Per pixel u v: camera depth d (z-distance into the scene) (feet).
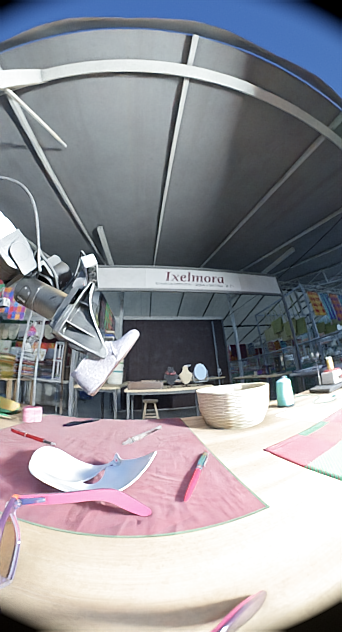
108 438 1.097
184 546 0.216
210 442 0.980
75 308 0.772
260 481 0.454
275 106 1.914
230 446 0.866
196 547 0.209
